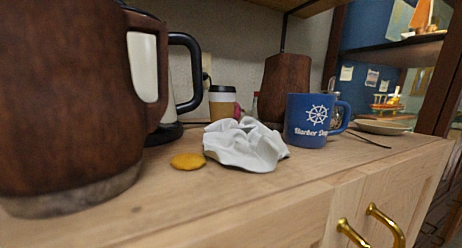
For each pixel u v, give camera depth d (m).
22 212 0.121
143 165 0.217
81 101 0.115
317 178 0.200
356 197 0.214
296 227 0.168
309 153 0.274
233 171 0.208
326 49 0.786
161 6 0.461
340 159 0.253
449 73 0.478
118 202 0.147
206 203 0.149
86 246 0.106
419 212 0.396
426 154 0.306
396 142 0.348
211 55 0.555
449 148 0.371
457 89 0.470
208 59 0.548
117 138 0.135
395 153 0.291
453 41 0.468
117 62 0.139
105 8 0.127
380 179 0.236
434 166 0.352
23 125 0.099
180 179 0.186
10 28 0.094
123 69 0.147
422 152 0.299
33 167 0.107
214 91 0.348
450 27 0.470
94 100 0.121
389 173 0.245
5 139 0.098
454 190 0.851
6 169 0.104
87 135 0.118
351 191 0.203
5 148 0.099
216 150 0.246
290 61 0.359
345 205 0.206
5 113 0.097
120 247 0.108
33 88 0.101
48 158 0.108
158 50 0.182
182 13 0.488
